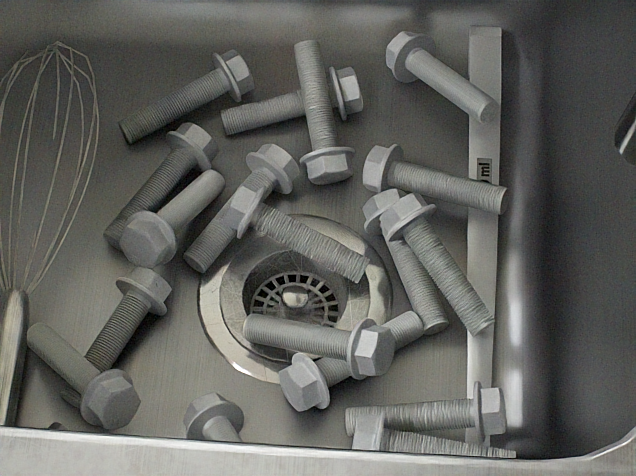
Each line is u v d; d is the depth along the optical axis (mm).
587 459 536
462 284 852
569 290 804
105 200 923
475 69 943
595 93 769
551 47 935
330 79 968
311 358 863
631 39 683
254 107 937
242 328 874
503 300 882
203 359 867
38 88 968
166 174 907
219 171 933
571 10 867
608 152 721
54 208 920
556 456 800
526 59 963
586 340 741
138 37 986
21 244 907
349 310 880
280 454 538
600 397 692
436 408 822
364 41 980
